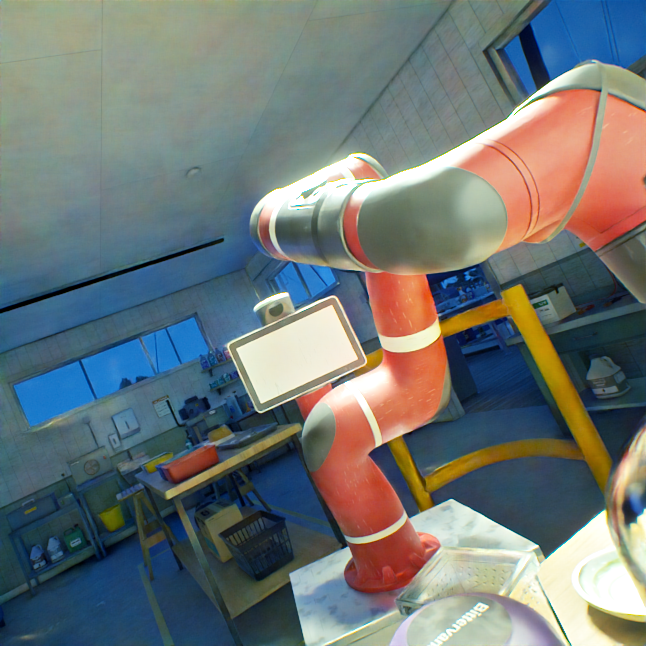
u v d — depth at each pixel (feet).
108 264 15.289
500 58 9.472
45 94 7.366
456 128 10.727
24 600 16.467
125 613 10.812
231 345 3.107
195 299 22.511
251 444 7.813
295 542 8.600
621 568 1.290
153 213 13.127
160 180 11.530
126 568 14.583
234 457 7.360
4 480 18.450
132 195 11.634
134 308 21.531
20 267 12.725
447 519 3.288
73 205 10.874
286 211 1.781
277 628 7.249
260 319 3.160
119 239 13.797
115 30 6.799
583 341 8.412
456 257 1.058
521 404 12.865
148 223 13.615
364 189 1.275
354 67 10.495
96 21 6.522
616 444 8.149
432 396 2.662
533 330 5.709
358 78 11.021
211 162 11.786
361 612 2.657
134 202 12.026
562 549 1.542
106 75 7.540
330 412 2.720
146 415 20.617
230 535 8.810
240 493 12.963
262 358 3.093
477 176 0.977
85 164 9.566
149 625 9.539
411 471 6.901
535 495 7.686
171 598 10.445
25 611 14.952
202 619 8.723
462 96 10.321
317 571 3.403
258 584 7.544
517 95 9.433
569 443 5.943
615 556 1.313
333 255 1.473
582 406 5.628
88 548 17.327
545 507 7.193
